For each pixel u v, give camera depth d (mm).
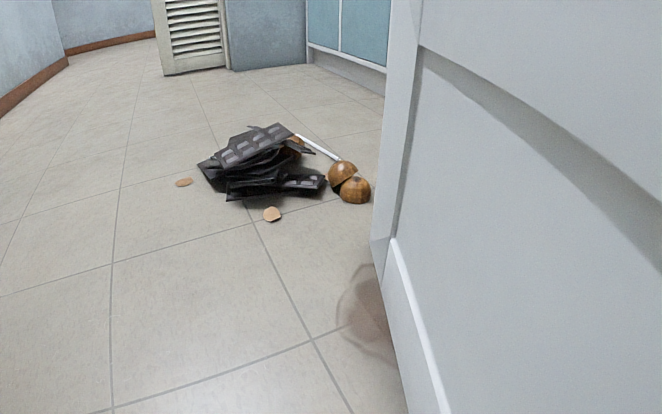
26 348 298
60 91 1352
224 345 335
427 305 249
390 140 323
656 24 52
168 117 899
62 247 445
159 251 449
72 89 1351
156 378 296
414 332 263
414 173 274
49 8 1756
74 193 573
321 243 471
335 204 547
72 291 377
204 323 356
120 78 1424
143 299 378
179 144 741
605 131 75
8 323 321
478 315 167
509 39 115
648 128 60
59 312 347
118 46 2742
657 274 63
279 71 1326
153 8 1141
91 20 2622
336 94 1047
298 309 378
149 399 276
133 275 409
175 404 276
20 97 1290
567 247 101
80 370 289
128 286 393
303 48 1412
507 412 131
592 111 79
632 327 70
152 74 1424
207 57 1370
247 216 519
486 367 155
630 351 70
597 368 82
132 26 2872
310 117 870
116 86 1288
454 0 157
